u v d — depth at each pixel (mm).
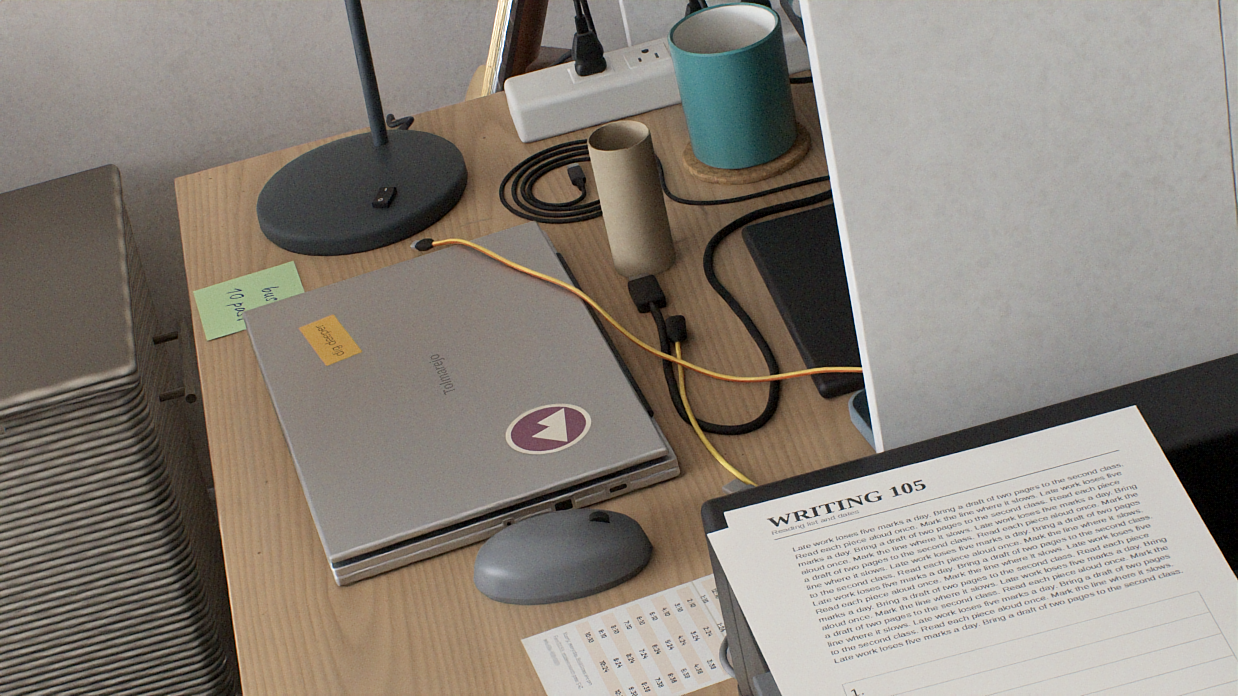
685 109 2016
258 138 2739
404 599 1672
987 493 1383
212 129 2725
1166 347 1473
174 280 2799
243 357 1942
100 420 2272
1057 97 1384
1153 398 1440
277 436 1849
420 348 1858
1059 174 1406
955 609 1313
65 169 2714
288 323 1918
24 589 2343
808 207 1969
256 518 1773
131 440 2288
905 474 1409
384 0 2693
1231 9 1378
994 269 1427
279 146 2748
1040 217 1417
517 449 1736
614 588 1643
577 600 1640
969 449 1434
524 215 2029
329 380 1846
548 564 1631
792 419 1754
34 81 2662
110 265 2389
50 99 2675
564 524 1643
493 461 1731
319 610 1678
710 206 1996
